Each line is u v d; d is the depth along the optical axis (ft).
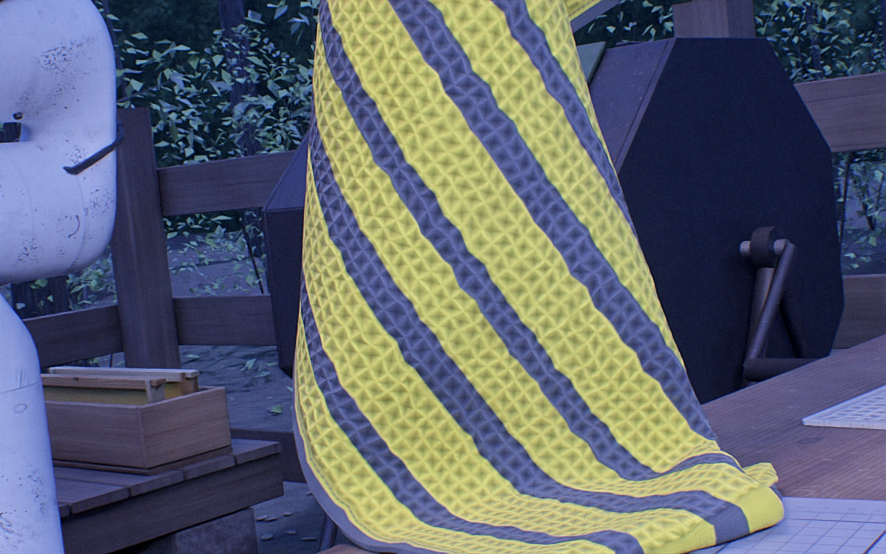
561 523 1.745
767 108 5.935
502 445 1.906
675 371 1.918
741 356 5.693
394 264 1.851
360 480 1.889
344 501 1.882
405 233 1.846
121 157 10.813
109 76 3.039
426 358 1.861
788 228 6.038
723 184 5.635
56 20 2.928
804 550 1.587
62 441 8.868
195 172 10.756
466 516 1.852
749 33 7.418
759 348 5.330
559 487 1.883
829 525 1.675
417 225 1.844
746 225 5.763
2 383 2.853
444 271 1.846
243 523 8.750
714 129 5.597
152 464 8.324
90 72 3.002
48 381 9.167
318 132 1.934
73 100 3.005
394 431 1.881
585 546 1.569
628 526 1.608
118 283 11.038
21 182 2.922
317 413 1.901
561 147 1.856
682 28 7.407
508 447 1.907
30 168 2.963
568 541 1.617
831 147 7.288
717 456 1.773
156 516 8.252
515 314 1.863
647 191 5.212
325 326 1.899
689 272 5.414
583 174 1.868
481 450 1.904
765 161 5.905
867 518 1.688
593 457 1.913
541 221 1.849
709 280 5.525
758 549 1.609
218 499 8.607
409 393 1.869
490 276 1.850
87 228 3.049
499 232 1.844
